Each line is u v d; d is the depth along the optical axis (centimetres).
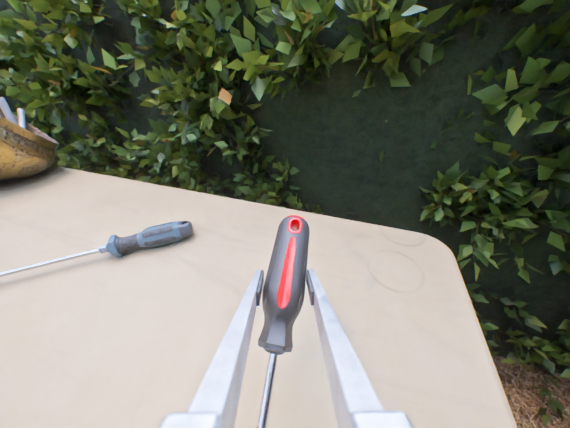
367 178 58.9
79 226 37.7
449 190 54.0
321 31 44.6
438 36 39.7
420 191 56.4
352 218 67.7
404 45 38.1
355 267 29.7
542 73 37.3
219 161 71.8
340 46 42.0
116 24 57.3
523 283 61.6
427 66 42.5
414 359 20.9
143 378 20.0
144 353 21.7
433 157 51.0
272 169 67.0
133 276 29.1
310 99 52.5
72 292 27.4
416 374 19.9
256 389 19.2
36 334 23.4
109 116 76.2
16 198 45.4
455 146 48.4
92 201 44.0
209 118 52.0
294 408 18.2
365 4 36.2
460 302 25.4
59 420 17.9
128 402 18.7
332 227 36.3
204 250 32.7
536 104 36.2
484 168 45.1
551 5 34.0
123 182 50.2
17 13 64.9
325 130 55.4
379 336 22.6
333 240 33.9
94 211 41.2
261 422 12.1
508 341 67.0
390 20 35.6
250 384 19.5
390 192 59.1
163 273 29.4
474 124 45.2
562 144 42.6
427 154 51.1
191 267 30.2
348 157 57.4
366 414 5.9
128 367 20.7
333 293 26.6
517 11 35.2
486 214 47.2
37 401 18.9
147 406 18.4
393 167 55.2
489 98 36.6
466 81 41.9
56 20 62.2
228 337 9.4
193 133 55.8
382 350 21.5
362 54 42.3
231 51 51.5
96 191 47.1
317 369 20.3
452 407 18.1
